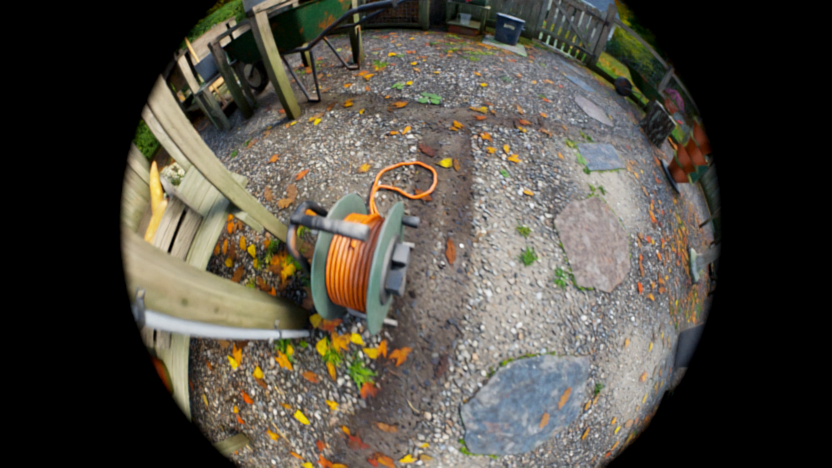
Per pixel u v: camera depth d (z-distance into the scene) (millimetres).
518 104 963
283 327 396
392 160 747
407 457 331
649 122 1075
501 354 484
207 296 176
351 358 474
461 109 893
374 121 844
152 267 76
